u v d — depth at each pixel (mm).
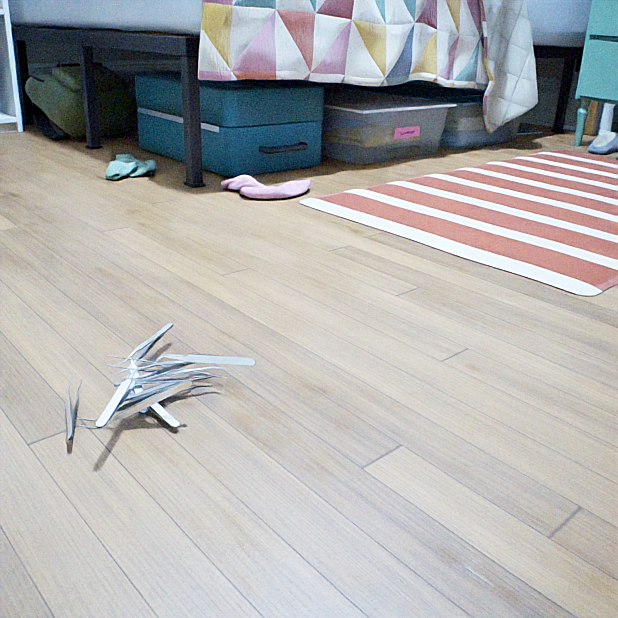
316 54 1561
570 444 647
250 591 464
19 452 598
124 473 577
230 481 573
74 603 446
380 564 493
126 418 656
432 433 654
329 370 763
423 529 529
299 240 1215
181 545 502
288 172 1759
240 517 533
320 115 1779
